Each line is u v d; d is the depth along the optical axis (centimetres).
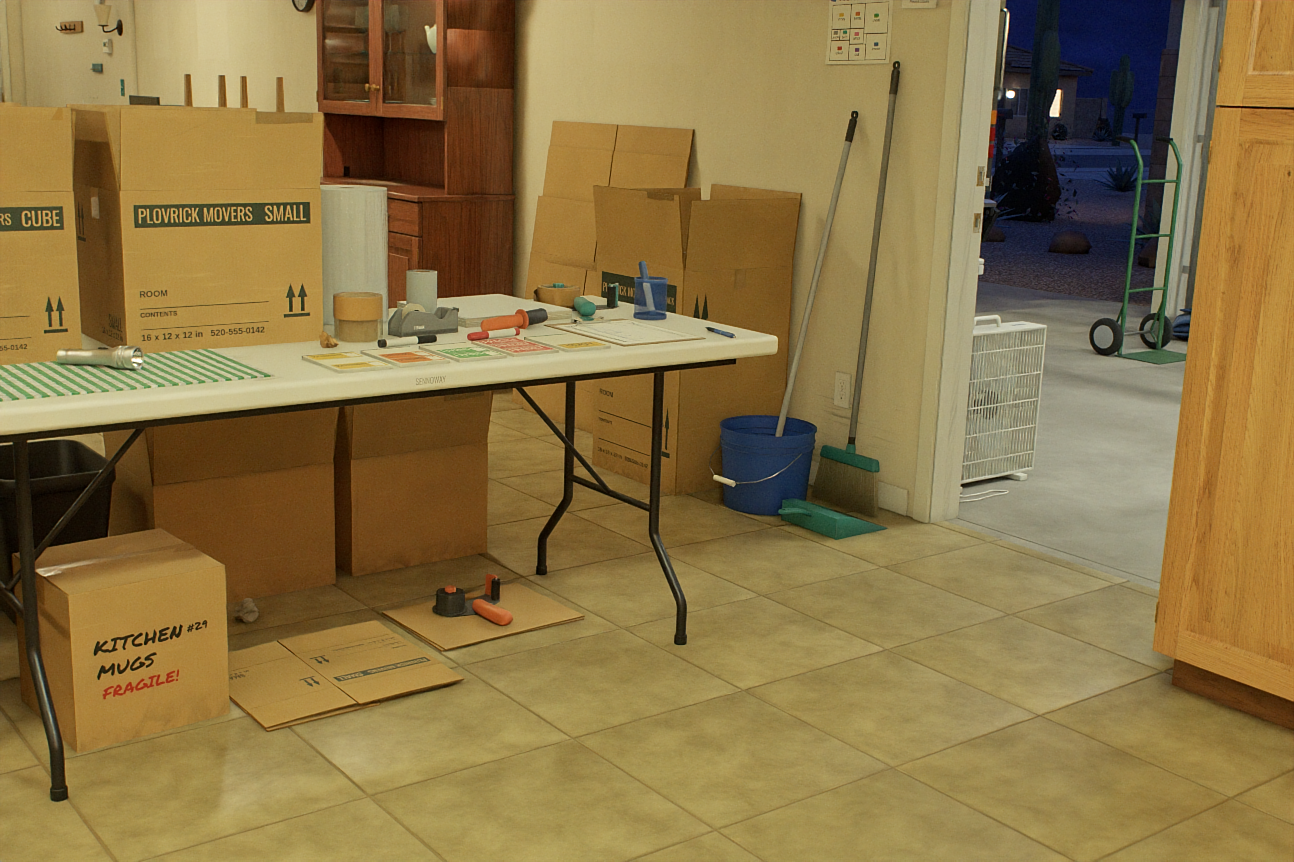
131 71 989.5
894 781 282.0
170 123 282.6
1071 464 538.5
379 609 365.1
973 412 502.4
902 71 445.9
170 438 347.2
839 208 473.6
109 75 1025.7
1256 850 260.3
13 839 249.5
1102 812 272.4
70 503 337.6
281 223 301.7
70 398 247.9
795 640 353.8
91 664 280.5
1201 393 309.8
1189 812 273.6
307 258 306.7
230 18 854.1
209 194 291.5
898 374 460.7
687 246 460.4
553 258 590.9
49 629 285.6
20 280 273.0
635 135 553.9
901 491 463.8
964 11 422.5
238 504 362.2
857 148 464.4
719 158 518.5
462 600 360.7
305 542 375.4
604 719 305.5
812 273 486.9
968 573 409.0
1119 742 302.9
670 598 380.3
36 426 241.7
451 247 612.0
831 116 472.1
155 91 967.0
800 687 325.6
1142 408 644.6
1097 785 283.3
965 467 513.6
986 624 369.2
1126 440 580.9
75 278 279.0
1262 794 281.9
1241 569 306.9
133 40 986.3
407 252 611.9
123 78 1002.9
